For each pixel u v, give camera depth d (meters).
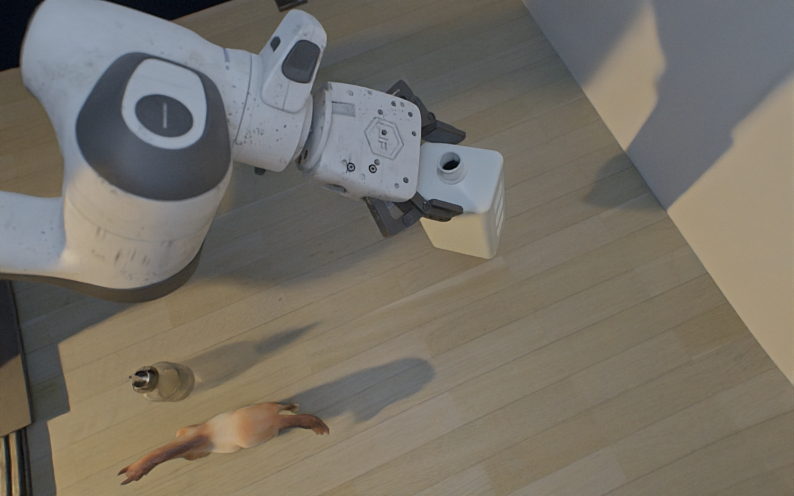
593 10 0.793
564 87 0.905
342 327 0.767
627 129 0.829
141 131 0.282
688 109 0.691
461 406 0.725
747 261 0.702
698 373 0.734
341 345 0.757
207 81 0.328
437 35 0.951
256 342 0.762
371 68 0.929
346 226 0.824
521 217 0.822
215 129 0.312
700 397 0.723
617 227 0.813
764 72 0.574
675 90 0.700
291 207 0.837
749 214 0.667
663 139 0.760
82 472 0.707
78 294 0.794
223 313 0.778
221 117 0.327
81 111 0.286
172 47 0.342
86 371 0.753
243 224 0.828
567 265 0.793
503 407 0.723
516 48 0.936
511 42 0.941
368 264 0.800
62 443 0.721
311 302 0.781
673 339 0.751
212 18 0.975
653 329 0.757
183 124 0.298
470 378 0.737
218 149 0.311
